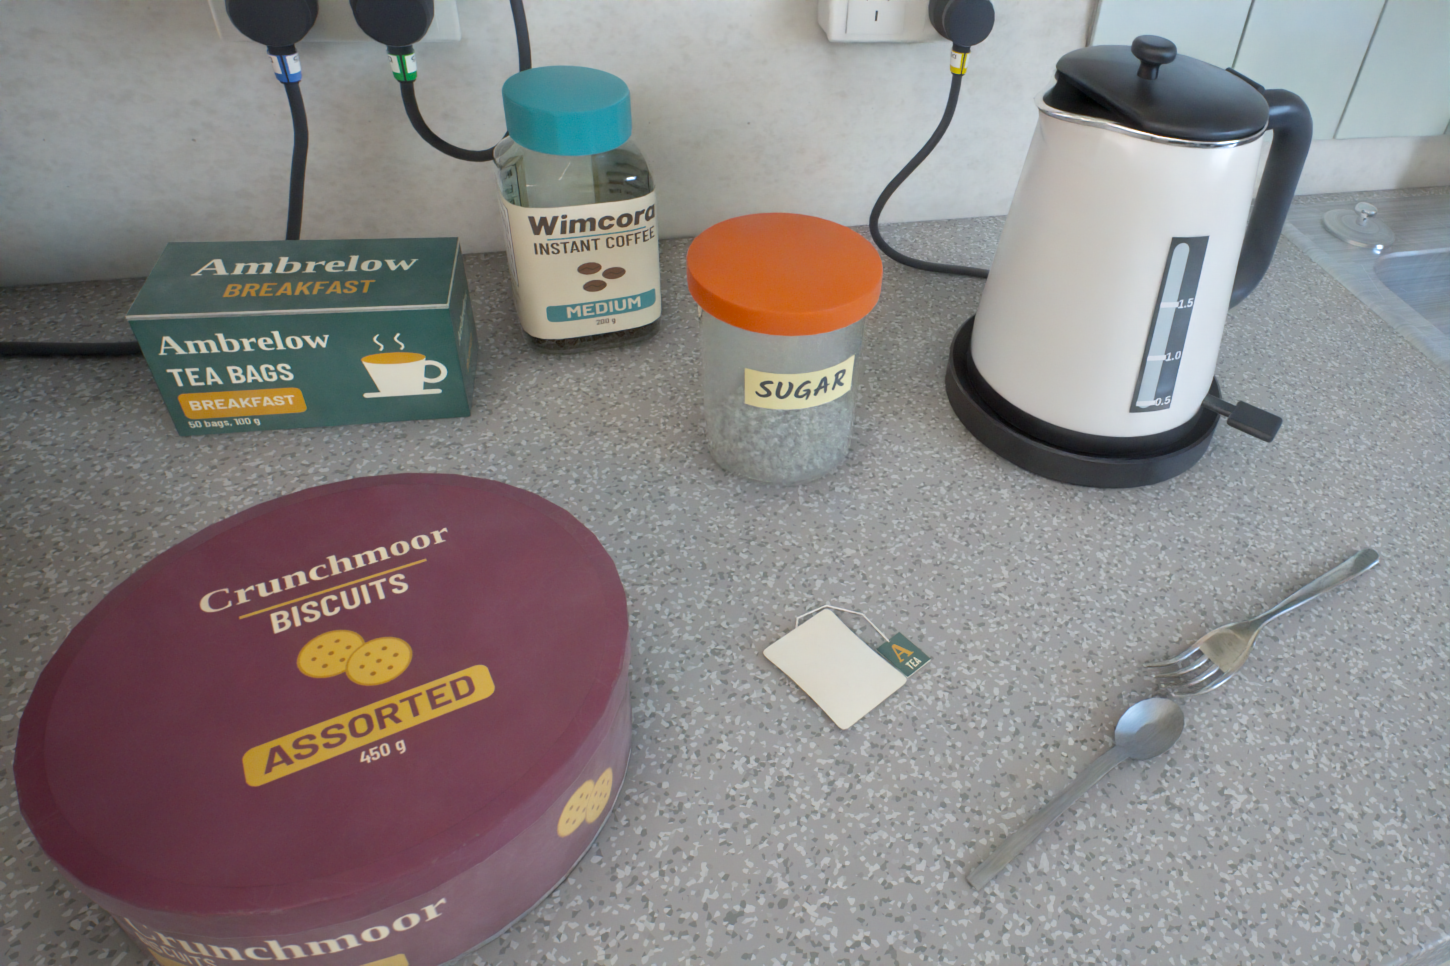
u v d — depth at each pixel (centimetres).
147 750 32.7
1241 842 44.2
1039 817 42.9
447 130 65.0
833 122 75.4
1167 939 40.4
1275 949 40.7
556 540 42.0
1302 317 80.8
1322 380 74.0
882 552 54.4
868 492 57.8
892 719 46.4
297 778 32.7
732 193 75.8
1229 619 54.3
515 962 36.2
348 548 40.1
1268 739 48.6
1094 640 51.8
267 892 29.9
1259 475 64.3
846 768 44.1
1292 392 72.2
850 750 44.8
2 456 50.5
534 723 35.5
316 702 34.8
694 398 61.9
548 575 40.6
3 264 59.9
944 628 51.0
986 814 43.4
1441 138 102.8
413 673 36.2
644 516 53.8
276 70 54.0
